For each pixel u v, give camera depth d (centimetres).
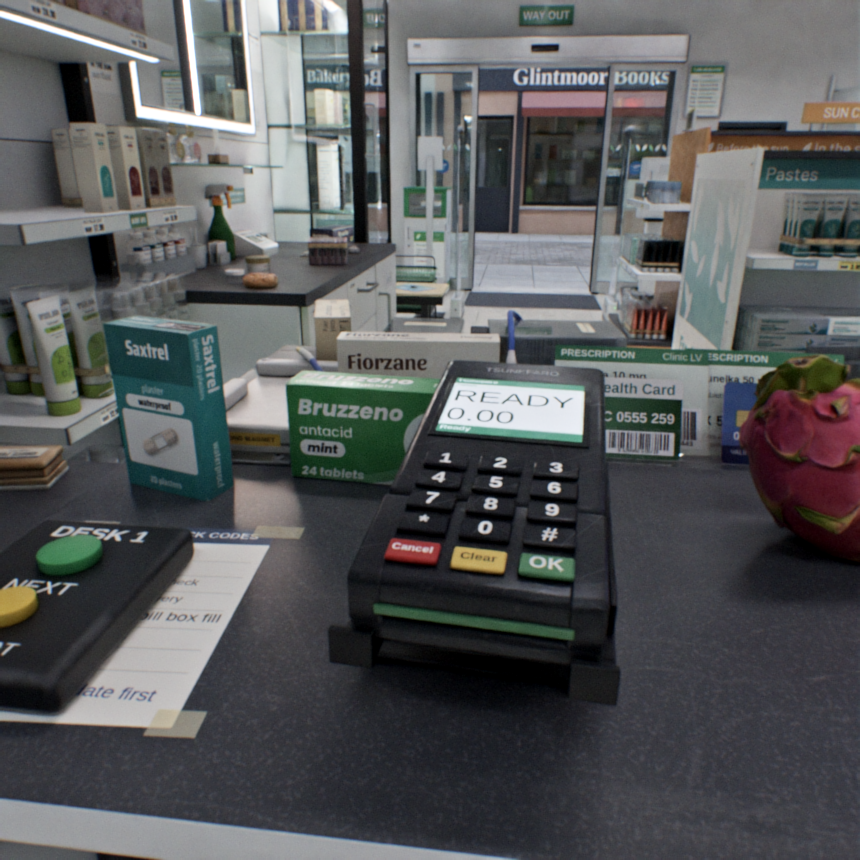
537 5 633.2
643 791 21.5
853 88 588.0
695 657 27.5
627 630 29.1
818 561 34.4
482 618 20.4
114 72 160.6
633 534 36.9
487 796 21.3
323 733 23.7
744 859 19.4
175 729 23.8
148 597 29.3
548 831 20.2
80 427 110.7
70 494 81.1
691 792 21.5
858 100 578.1
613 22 630.7
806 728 24.0
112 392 123.2
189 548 32.9
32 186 135.6
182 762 22.5
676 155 392.2
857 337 190.1
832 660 27.4
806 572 33.5
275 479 43.1
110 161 122.9
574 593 20.0
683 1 618.4
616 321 419.1
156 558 30.6
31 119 134.4
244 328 160.4
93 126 117.5
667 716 24.5
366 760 22.6
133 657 27.2
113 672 26.4
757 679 26.4
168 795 21.3
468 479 25.3
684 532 37.1
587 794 21.4
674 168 395.7
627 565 34.0
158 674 26.3
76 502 39.9
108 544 31.6
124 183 128.3
